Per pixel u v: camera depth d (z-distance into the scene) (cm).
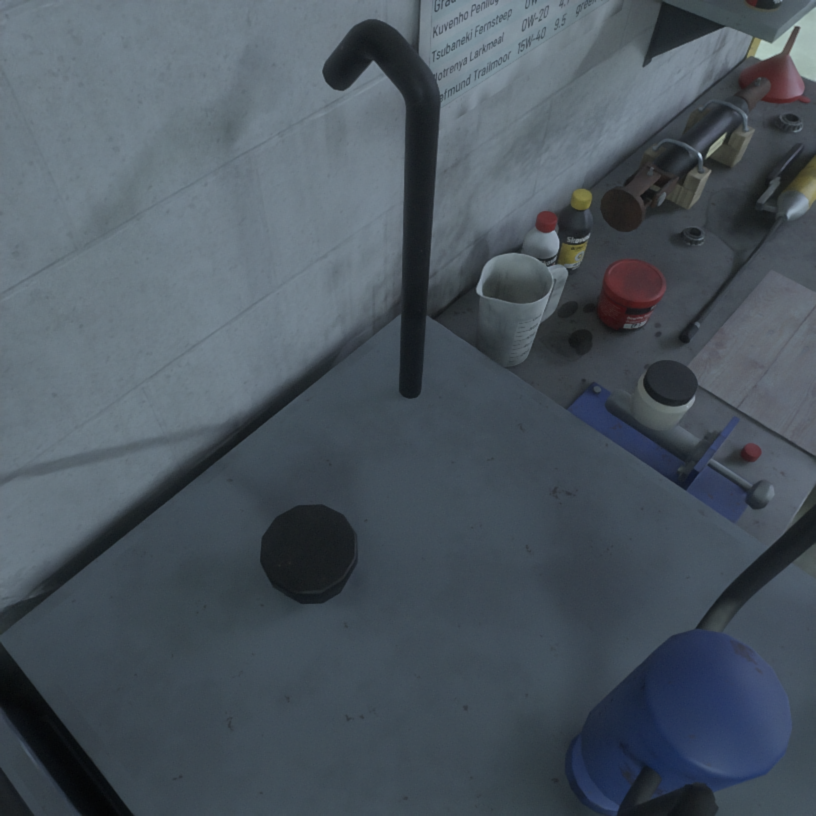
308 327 99.5
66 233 61.9
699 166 139.7
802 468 110.6
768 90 157.2
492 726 73.5
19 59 50.9
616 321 124.1
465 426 94.7
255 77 67.7
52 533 83.3
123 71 57.3
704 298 131.1
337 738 72.5
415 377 93.4
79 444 78.2
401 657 77.3
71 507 83.2
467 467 91.1
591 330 126.1
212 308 81.9
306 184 82.0
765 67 167.6
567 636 78.9
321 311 99.7
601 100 130.2
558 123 122.2
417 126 63.2
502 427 94.7
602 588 82.2
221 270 79.4
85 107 56.6
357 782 70.3
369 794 69.7
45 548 83.9
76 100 55.8
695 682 45.9
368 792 69.8
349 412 95.7
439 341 103.1
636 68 133.9
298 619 79.5
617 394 107.0
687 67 154.1
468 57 90.3
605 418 114.3
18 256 59.7
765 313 128.8
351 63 64.2
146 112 61.0
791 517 105.7
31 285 62.2
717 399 117.9
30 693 99.3
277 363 98.8
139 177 64.2
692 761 44.5
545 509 87.9
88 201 61.7
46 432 73.5
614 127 142.3
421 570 83.0
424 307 83.1
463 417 95.6
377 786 70.1
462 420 95.3
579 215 123.5
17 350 65.0
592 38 114.0
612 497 89.0
